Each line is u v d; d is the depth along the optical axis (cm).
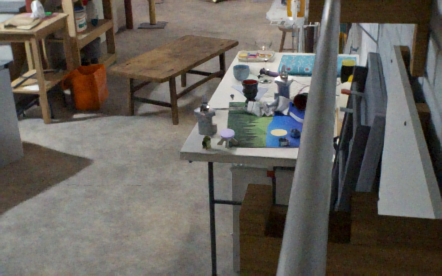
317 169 39.8
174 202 360.0
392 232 37.0
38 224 342.0
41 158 421.4
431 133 92.0
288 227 34.2
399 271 36.1
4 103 402.0
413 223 37.9
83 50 630.0
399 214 99.3
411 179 86.8
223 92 318.0
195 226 335.1
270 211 39.7
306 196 36.5
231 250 313.0
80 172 399.9
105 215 348.8
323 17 81.1
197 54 489.1
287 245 32.4
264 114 287.6
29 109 510.1
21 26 458.3
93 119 485.1
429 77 97.1
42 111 474.6
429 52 98.6
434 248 35.4
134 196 368.1
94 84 495.9
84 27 566.2
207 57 483.3
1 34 455.4
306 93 290.1
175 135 450.8
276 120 280.3
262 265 38.0
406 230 37.2
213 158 251.1
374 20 100.8
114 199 365.5
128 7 742.6
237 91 318.8
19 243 325.0
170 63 468.7
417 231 37.0
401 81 107.6
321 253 31.9
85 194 372.3
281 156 245.7
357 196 38.0
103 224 339.9
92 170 402.0
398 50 125.1
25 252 317.1
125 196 368.5
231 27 751.1
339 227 37.7
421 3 98.2
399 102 109.0
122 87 554.8
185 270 298.6
